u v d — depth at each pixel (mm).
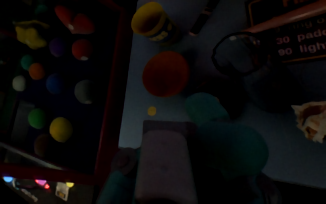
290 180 359
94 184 720
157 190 64
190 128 107
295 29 420
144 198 64
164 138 88
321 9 381
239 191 108
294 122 379
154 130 96
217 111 136
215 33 543
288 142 377
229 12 533
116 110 819
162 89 587
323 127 314
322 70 372
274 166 380
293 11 411
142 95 649
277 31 443
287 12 440
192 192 63
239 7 518
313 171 341
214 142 92
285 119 390
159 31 573
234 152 85
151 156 79
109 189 113
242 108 448
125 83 866
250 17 492
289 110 390
